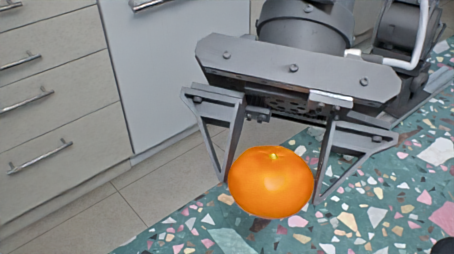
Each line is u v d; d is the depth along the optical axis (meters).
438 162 0.672
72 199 1.505
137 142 1.500
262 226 0.578
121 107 1.373
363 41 2.428
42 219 1.445
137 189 1.548
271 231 0.571
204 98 0.254
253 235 0.567
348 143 0.246
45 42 1.092
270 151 0.252
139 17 1.248
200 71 1.541
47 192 1.338
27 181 1.266
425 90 0.780
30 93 1.134
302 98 0.233
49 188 1.336
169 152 1.705
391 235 0.563
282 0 0.244
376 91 0.208
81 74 1.211
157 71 1.399
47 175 1.305
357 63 0.213
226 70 0.219
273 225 0.579
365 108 0.245
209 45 0.224
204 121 0.263
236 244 0.556
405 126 0.744
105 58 1.240
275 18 0.245
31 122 1.178
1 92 1.078
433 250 0.535
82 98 1.254
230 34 1.552
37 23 1.054
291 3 0.240
